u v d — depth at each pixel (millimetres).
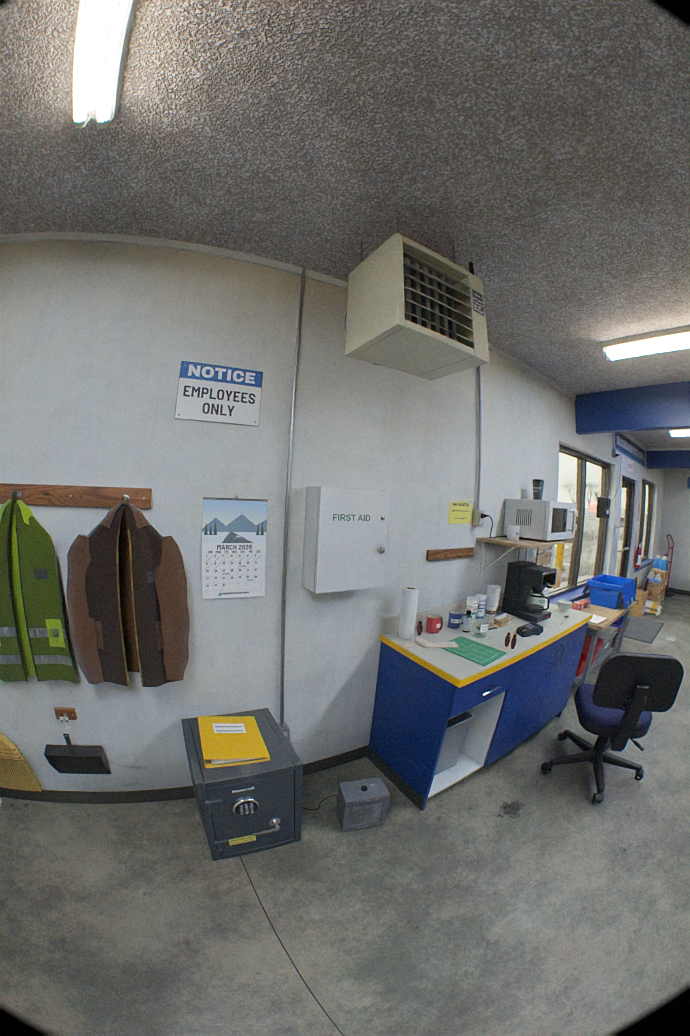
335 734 1734
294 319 1495
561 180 663
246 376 1409
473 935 554
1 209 637
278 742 1266
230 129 626
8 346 924
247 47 322
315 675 1652
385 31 273
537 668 1664
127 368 1183
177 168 762
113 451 1188
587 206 731
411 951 529
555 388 2617
